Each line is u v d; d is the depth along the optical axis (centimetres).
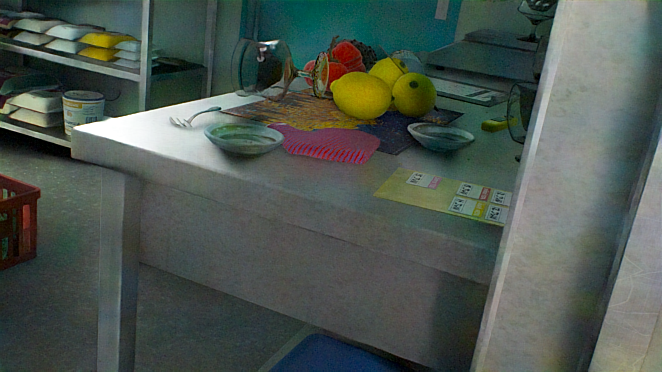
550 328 55.4
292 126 94.4
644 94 48.0
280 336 196.8
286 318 207.0
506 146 100.9
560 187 52.2
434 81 150.1
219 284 85.3
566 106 50.5
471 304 71.1
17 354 172.5
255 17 305.8
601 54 48.6
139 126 84.9
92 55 290.7
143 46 270.3
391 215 66.3
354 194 70.9
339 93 101.5
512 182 83.0
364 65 131.9
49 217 254.5
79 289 207.2
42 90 328.8
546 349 56.0
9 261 213.1
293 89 121.4
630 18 47.2
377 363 131.9
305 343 134.8
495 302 54.0
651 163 43.1
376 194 71.5
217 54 313.0
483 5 256.5
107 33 295.4
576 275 53.3
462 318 72.0
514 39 166.2
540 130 51.1
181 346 185.4
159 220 86.9
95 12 337.6
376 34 286.5
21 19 315.6
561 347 55.4
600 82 49.0
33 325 185.7
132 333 92.6
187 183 75.0
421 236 64.4
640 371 46.7
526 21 251.4
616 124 49.3
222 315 203.7
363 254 75.2
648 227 43.9
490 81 164.0
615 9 47.4
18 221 212.2
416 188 75.3
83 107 304.3
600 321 48.5
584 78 49.4
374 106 100.7
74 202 271.4
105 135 79.3
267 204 71.1
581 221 52.1
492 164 89.9
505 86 159.3
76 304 198.8
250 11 302.5
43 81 341.0
